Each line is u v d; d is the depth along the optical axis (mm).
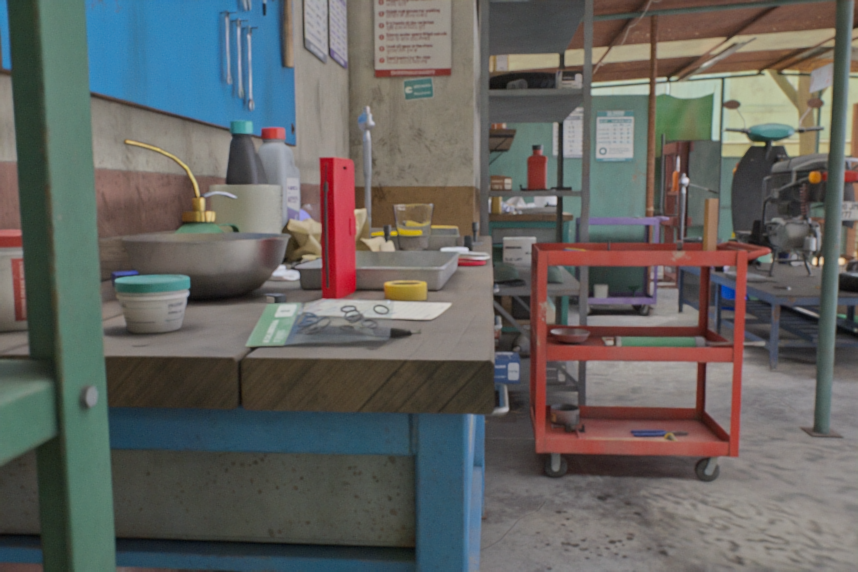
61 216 310
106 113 1112
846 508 2310
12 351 575
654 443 2491
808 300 4056
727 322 5013
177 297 650
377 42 2956
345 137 2940
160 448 588
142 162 1228
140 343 604
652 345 2544
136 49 1167
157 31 1240
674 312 6211
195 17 1399
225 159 1612
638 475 2591
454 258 1068
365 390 545
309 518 637
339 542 637
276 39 1927
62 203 311
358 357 547
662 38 7664
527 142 6381
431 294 899
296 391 549
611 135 6308
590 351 2475
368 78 2984
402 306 792
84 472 329
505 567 1953
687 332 2846
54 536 355
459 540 572
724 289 6288
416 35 2941
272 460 634
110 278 1072
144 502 648
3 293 650
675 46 8099
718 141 10288
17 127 334
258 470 636
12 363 337
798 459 2740
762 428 3107
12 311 655
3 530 662
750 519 2235
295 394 549
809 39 8242
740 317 2419
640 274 6426
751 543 2081
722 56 8036
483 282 1022
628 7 6232
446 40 2934
